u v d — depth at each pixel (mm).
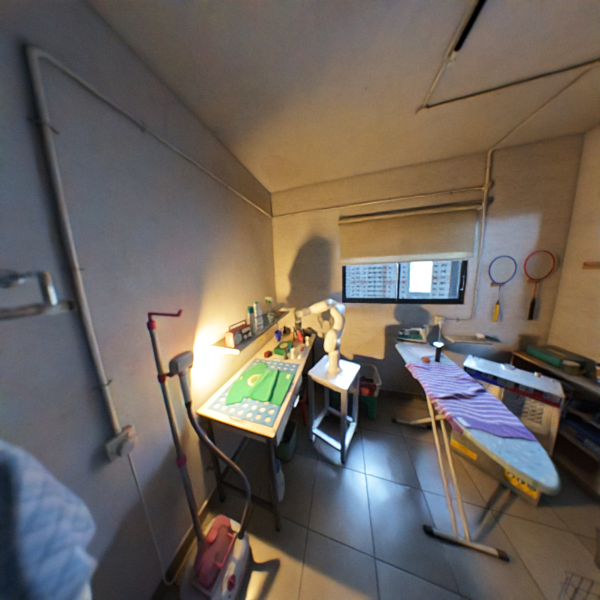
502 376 1067
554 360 1191
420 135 1171
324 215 1860
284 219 2014
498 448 606
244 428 829
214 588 653
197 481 943
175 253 850
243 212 1460
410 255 1619
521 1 550
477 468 1153
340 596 703
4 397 385
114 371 601
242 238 1451
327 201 1825
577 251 1206
